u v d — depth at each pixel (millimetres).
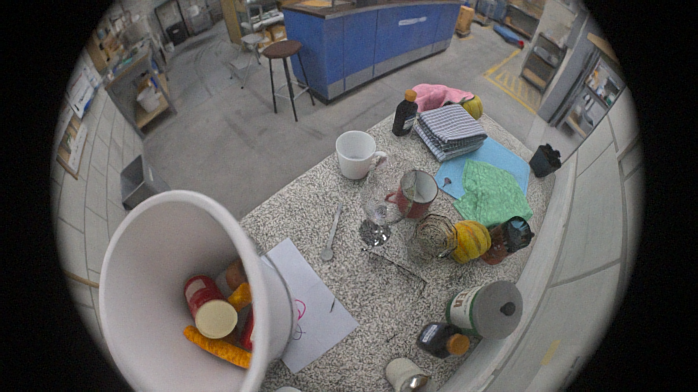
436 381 300
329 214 490
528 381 149
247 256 180
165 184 1439
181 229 266
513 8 4290
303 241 457
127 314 166
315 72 1797
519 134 1936
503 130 654
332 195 515
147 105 1766
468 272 418
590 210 283
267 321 154
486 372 236
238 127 1897
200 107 2104
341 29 1438
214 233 293
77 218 474
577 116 1955
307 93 2143
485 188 486
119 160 1163
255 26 2241
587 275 194
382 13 1550
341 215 489
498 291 275
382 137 612
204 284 307
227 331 277
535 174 551
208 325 254
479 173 527
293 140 1799
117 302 158
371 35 1679
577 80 1478
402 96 2135
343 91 1980
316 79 1859
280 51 1405
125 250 194
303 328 363
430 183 459
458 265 427
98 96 975
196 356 239
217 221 232
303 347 343
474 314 268
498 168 543
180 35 3446
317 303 390
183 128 1932
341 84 1893
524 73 2601
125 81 1319
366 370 322
